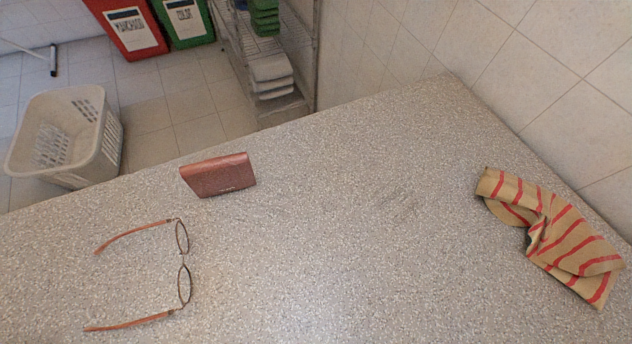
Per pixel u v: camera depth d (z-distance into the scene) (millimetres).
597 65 400
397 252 418
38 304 368
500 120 560
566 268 382
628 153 404
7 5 1744
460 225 443
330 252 415
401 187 474
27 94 1762
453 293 391
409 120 552
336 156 502
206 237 420
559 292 396
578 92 432
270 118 1723
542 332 370
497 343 361
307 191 464
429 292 390
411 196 466
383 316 373
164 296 377
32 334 351
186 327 359
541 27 446
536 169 502
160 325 359
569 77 436
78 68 1898
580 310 385
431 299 386
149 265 397
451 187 477
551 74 457
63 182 1327
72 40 2043
